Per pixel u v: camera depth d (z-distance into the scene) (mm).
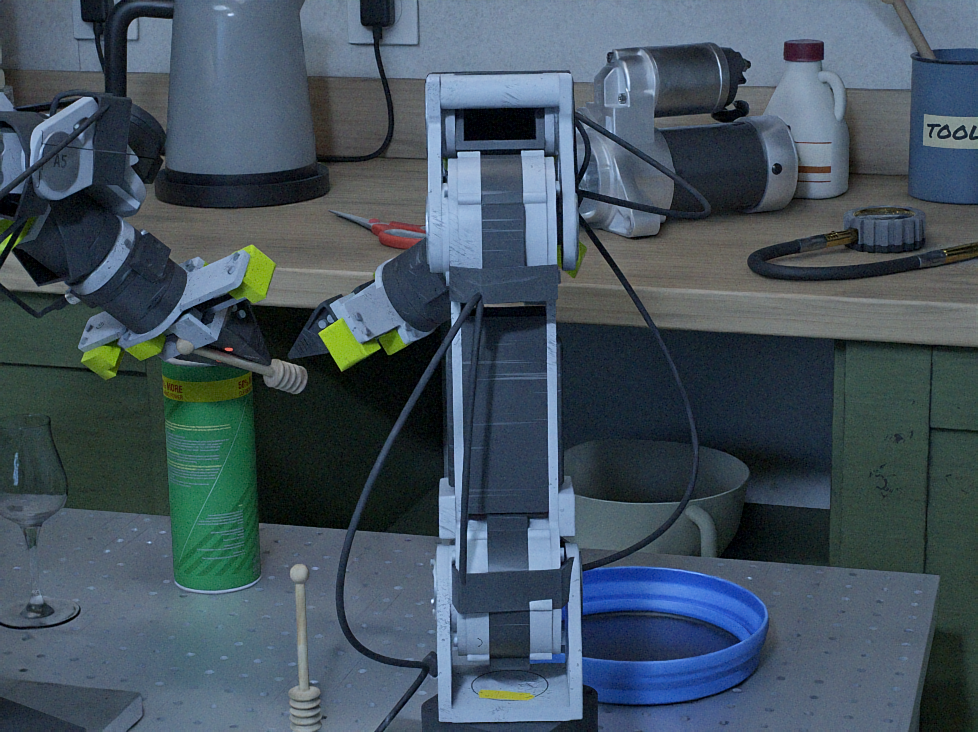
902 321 1687
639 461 2244
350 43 2407
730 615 1491
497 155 1130
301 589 1321
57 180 1297
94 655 1472
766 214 2045
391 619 1528
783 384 2356
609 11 2313
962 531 1743
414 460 2408
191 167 2139
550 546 1141
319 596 1575
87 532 1725
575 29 2330
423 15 2380
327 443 2152
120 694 1360
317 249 1920
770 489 2391
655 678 1359
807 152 2104
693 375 2386
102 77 2503
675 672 1359
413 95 2388
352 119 2418
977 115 2049
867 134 2241
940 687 1782
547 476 1150
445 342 1077
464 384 1141
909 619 1510
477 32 2365
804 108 2104
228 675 1434
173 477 1573
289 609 1550
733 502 2086
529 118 1283
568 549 1161
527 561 1136
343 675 1430
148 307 1391
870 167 2248
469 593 1126
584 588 1524
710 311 1734
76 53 2526
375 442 2284
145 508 1981
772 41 2266
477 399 1143
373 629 1510
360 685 1413
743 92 2271
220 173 2128
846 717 1354
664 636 1474
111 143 1336
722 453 2198
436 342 2455
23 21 2538
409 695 1204
